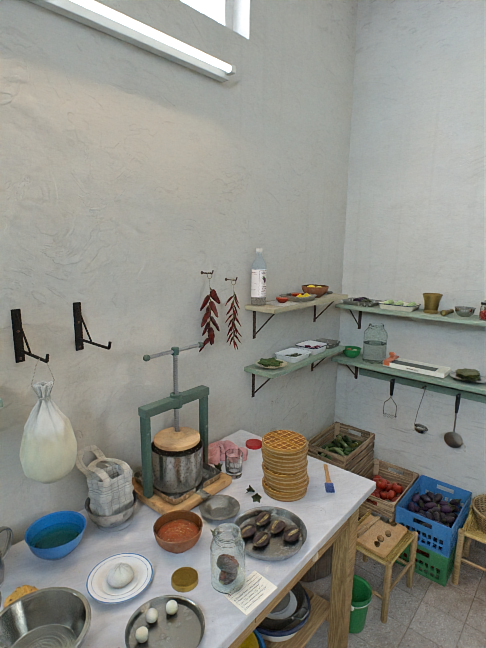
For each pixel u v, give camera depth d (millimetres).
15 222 1251
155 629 1064
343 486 1705
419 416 2694
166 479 1561
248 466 1847
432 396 2620
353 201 2780
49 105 1280
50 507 1462
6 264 1248
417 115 2450
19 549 1335
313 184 2470
